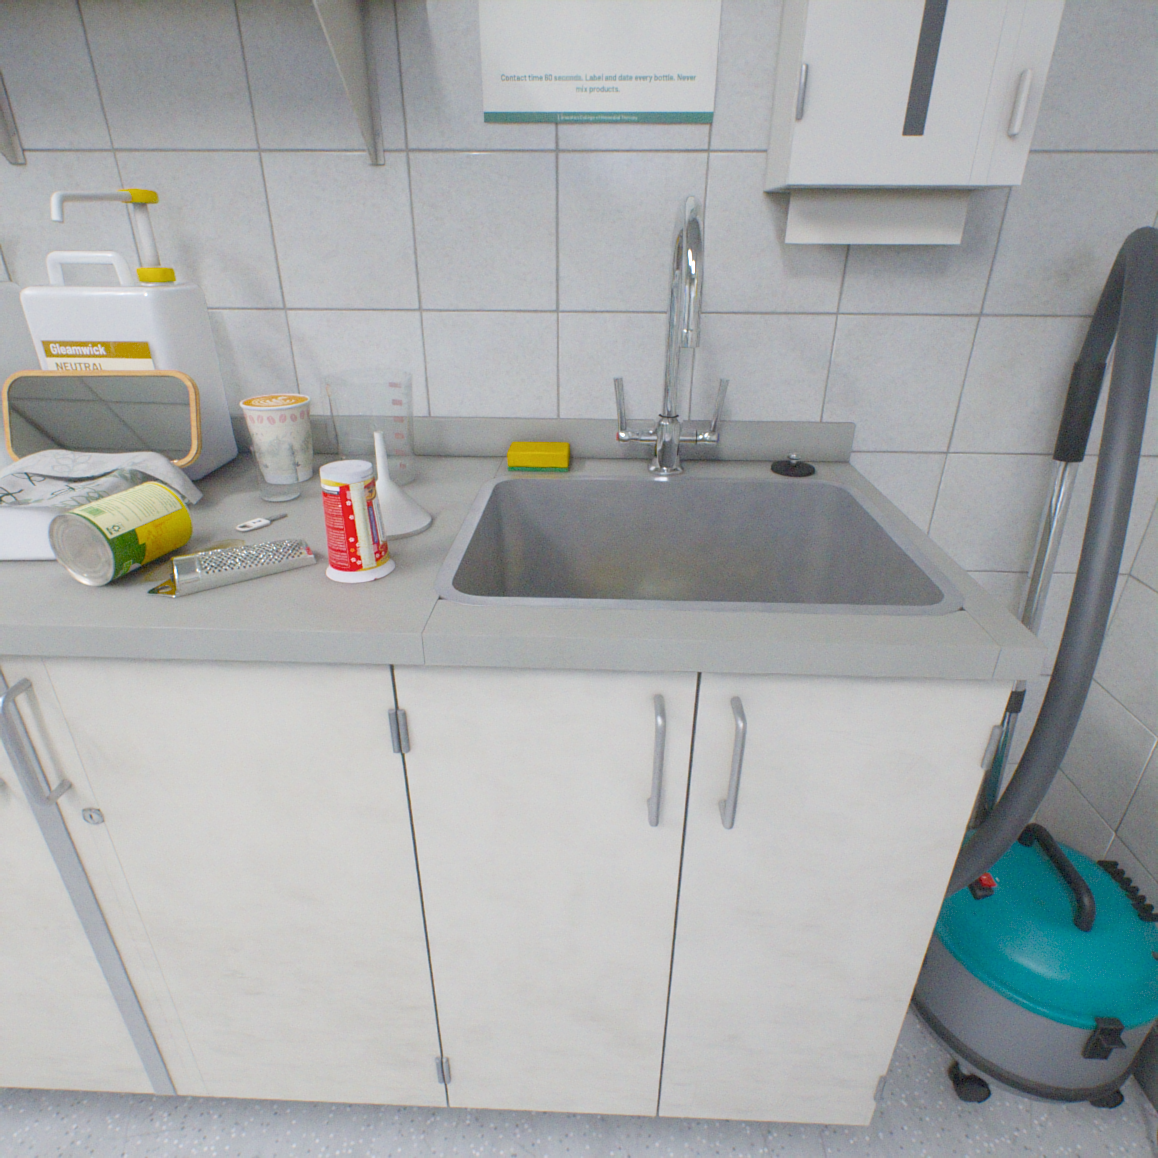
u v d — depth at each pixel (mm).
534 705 680
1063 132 916
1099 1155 1037
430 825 753
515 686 671
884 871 757
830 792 713
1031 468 1108
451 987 868
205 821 762
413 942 835
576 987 859
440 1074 939
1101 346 979
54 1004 913
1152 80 889
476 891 793
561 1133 1059
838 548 993
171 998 899
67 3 896
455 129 940
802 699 665
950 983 1045
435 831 756
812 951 816
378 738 704
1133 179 935
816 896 777
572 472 1043
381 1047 927
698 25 878
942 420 1081
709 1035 890
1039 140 920
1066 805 1325
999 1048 1008
